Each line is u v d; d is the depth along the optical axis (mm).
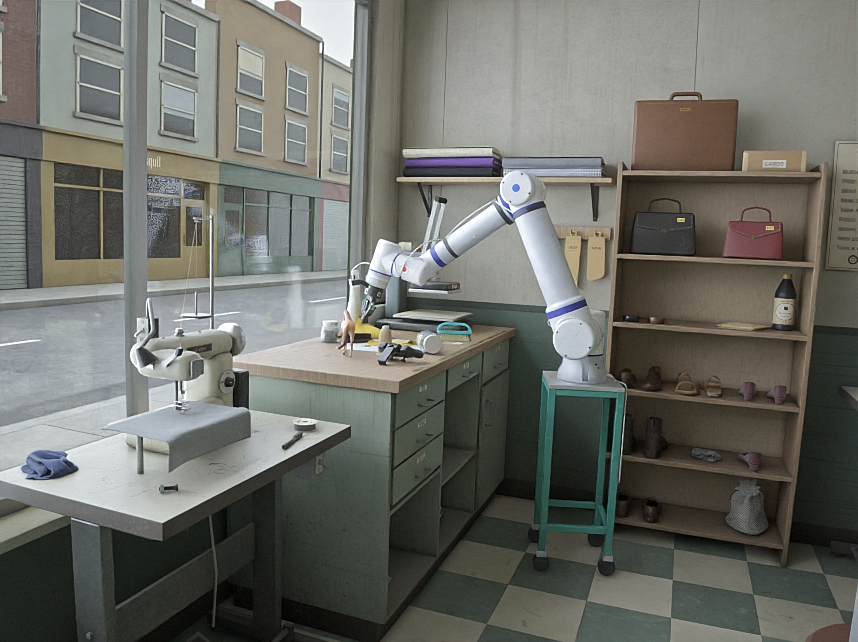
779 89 2886
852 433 2902
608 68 3144
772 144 2918
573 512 3330
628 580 2648
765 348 2994
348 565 2159
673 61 3036
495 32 3325
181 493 1437
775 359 2983
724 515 3080
